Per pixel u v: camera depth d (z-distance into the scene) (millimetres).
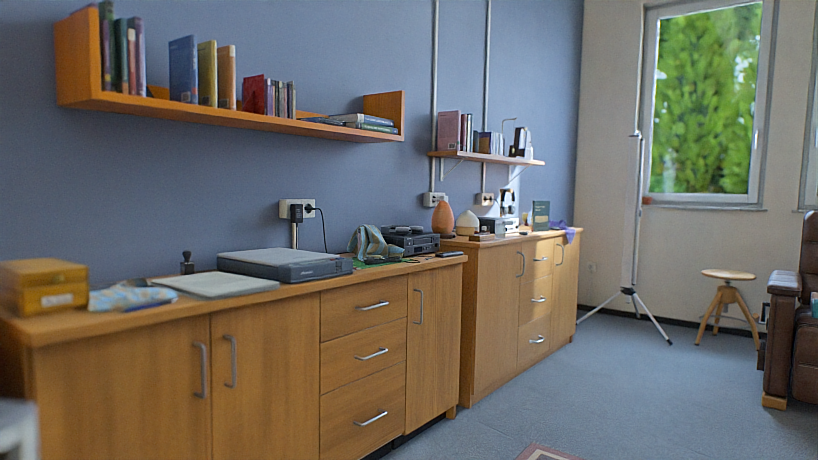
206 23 1647
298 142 1982
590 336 3683
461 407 2443
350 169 2221
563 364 3077
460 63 2859
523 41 3463
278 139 1905
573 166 4392
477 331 2393
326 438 1639
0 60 1235
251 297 1348
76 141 1376
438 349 2131
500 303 2562
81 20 1211
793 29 3481
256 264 1564
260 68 1821
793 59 3491
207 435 1296
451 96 2810
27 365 993
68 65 1273
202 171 1672
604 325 3993
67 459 1043
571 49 4165
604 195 4313
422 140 2626
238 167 1778
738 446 2120
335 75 2111
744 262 3734
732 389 2737
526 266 2781
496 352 2566
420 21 2541
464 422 2287
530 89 3603
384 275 1782
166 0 1540
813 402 2374
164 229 1585
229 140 1743
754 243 3690
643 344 3515
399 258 1977
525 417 2350
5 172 1258
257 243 1864
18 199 1283
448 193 2856
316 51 2021
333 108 2116
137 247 1524
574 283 3418
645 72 4153
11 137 1263
